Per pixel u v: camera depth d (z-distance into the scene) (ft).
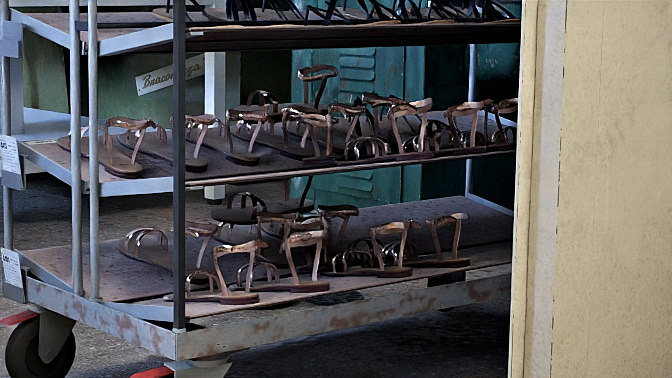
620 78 5.263
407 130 10.090
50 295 8.209
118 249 8.970
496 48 12.659
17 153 8.280
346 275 8.581
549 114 5.063
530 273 5.197
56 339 8.670
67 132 15.482
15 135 15.133
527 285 5.213
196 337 7.270
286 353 9.648
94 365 9.278
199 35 7.059
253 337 7.513
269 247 9.263
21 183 8.326
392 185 13.059
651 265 5.572
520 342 5.240
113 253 8.920
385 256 8.909
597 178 5.241
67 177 8.060
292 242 7.841
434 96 12.792
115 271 8.610
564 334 5.202
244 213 9.431
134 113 18.190
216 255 7.565
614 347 5.462
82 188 7.937
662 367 5.724
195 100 17.239
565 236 5.130
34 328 8.568
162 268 8.688
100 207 15.267
